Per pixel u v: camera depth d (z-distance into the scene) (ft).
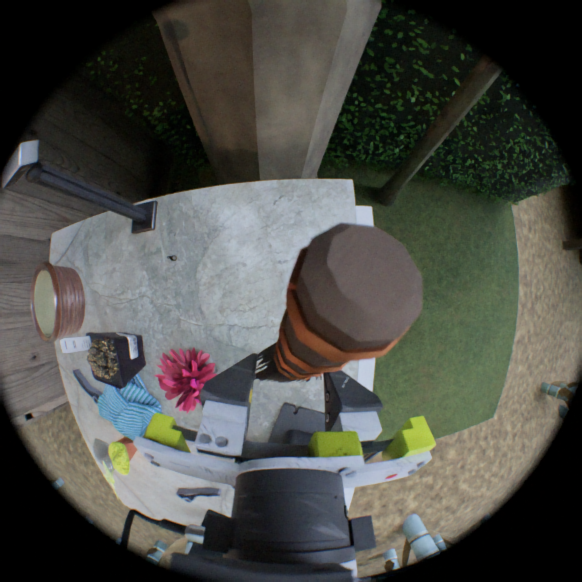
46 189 1.231
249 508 0.186
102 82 0.995
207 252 1.241
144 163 3.095
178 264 1.251
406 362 3.858
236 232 1.231
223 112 1.019
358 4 0.298
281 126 1.168
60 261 1.324
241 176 1.851
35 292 1.028
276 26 0.420
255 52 0.554
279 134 1.250
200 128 1.363
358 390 0.412
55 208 1.455
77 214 1.859
